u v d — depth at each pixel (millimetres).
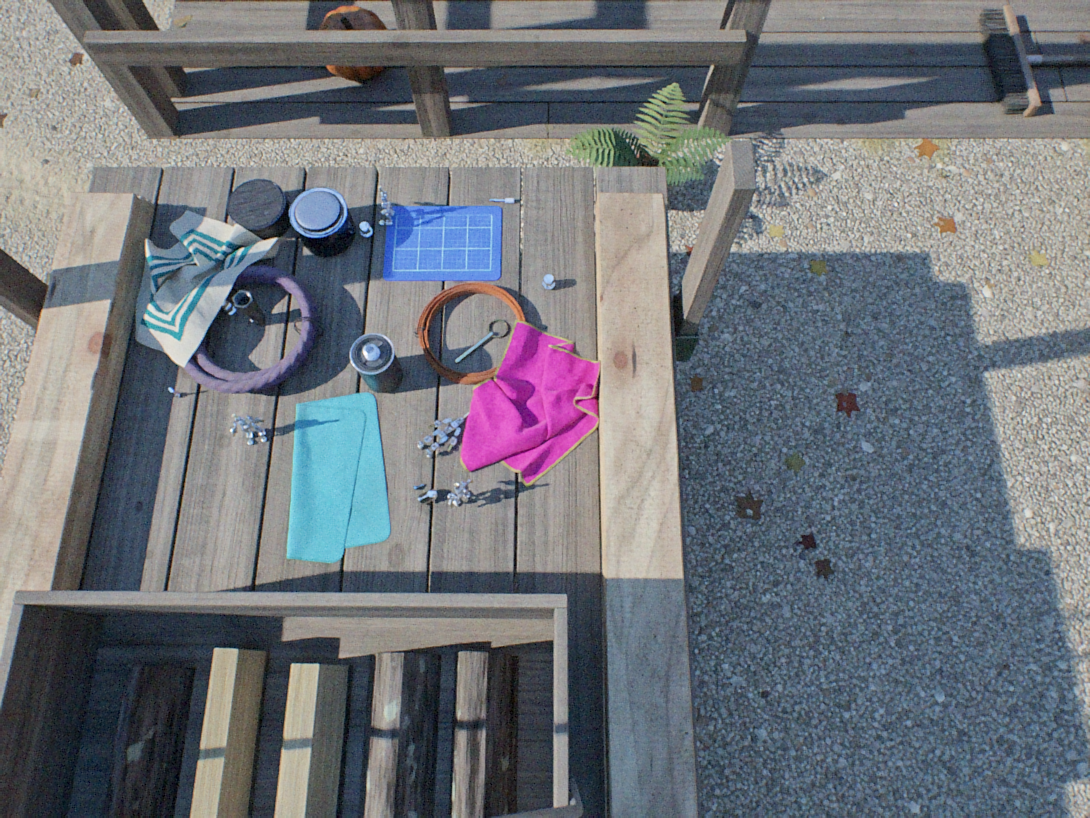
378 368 1434
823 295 2294
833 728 1904
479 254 1645
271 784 1260
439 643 1330
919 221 2374
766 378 2209
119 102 2552
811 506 2086
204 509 1472
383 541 1448
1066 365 2213
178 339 1530
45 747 1192
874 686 1932
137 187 1712
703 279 1378
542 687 1305
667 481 1398
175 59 2136
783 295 2295
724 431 2158
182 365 1514
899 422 2162
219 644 1333
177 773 1262
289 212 1586
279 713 1295
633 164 2231
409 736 1213
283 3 2682
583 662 1374
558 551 1439
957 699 1923
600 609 1404
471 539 1448
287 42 2076
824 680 1941
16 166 2473
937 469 2116
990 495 2091
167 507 1474
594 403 1511
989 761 1876
